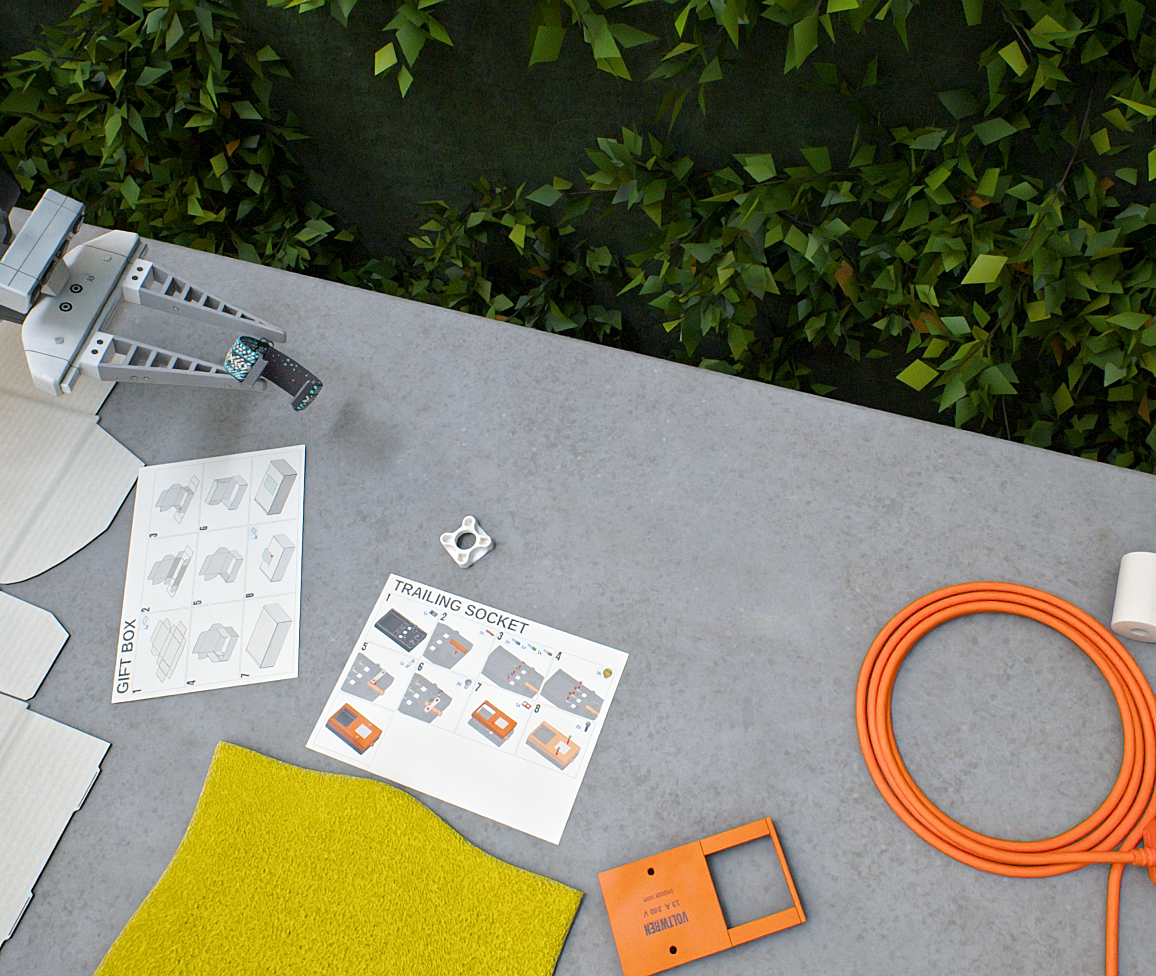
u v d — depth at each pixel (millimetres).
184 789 742
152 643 794
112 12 1042
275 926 691
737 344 1087
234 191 1358
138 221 1416
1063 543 781
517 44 991
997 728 721
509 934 677
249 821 724
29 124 1327
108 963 686
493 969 668
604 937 676
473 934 680
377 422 877
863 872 683
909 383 905
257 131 1265
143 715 770
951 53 844
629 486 831
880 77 889
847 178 990
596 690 754
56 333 702
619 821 710
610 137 1069
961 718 726
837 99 926
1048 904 667
